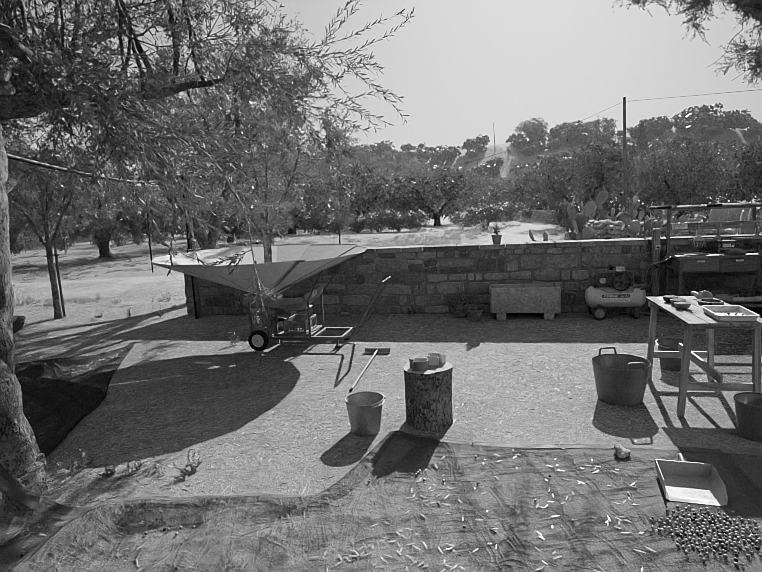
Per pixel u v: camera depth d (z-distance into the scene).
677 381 4.505
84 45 2.008
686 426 3.620
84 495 3.103
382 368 5.355
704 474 2.929
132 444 3.803
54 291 9.141
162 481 3.235
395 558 2.412
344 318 7.983
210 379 5.274
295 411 4.299
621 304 6.918
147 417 4.319
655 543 2.406
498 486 2.988
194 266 5.209
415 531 2.599
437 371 3.773
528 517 2.675
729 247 6.631
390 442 3.635
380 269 8.073
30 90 4.065
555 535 2.504
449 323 7.264
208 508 2.908
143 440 3.864
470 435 3.673
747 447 3.263
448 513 2.738
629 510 2.678
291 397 4.636
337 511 2.737
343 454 3.490
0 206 3.105
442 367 3.861
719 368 4.787
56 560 2.498
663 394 4.234
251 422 4.115
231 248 7.551
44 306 10.725
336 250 7.409
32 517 2.882
